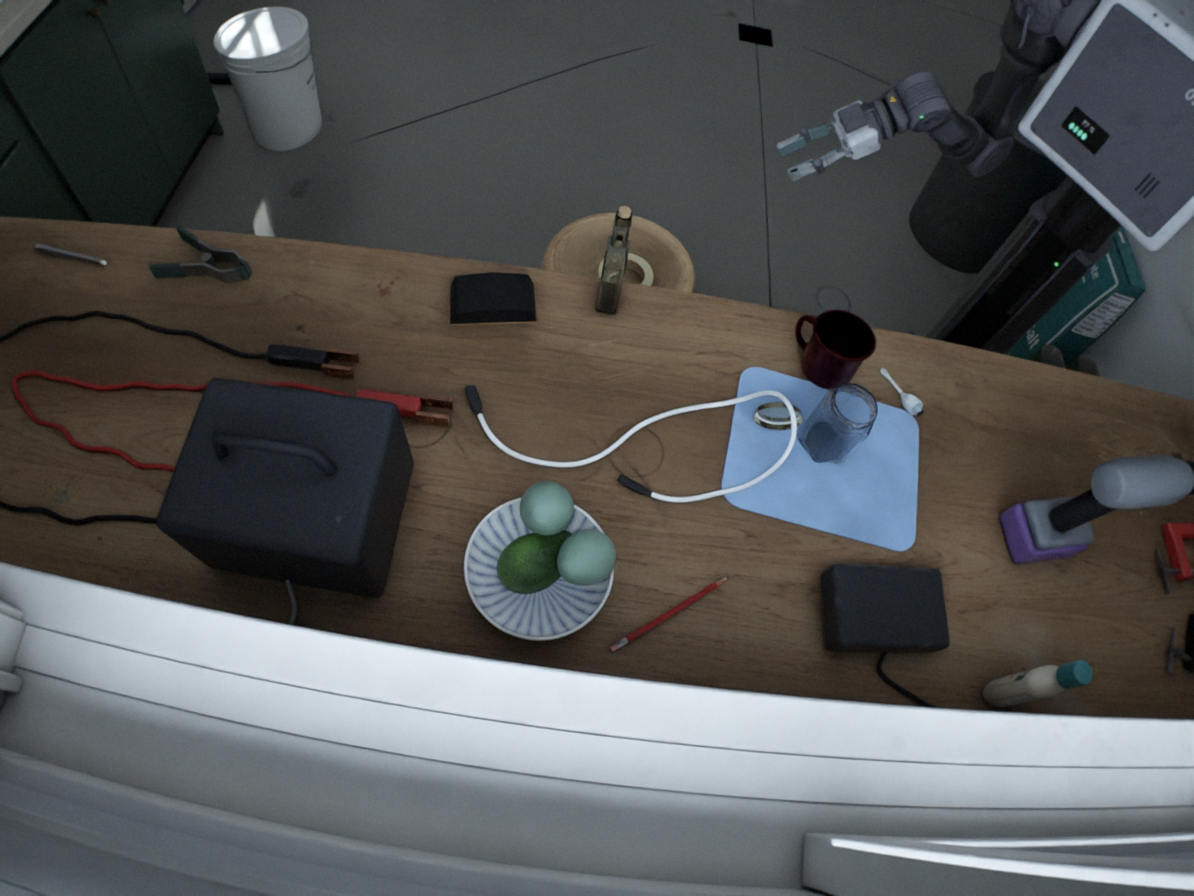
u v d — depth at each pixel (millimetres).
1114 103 791
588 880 367
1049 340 1914
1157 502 699
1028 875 213
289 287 953
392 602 779
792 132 2565
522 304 936
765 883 402
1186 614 854
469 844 400
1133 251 1737
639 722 439
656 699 446
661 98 2577
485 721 431
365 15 2697
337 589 752
